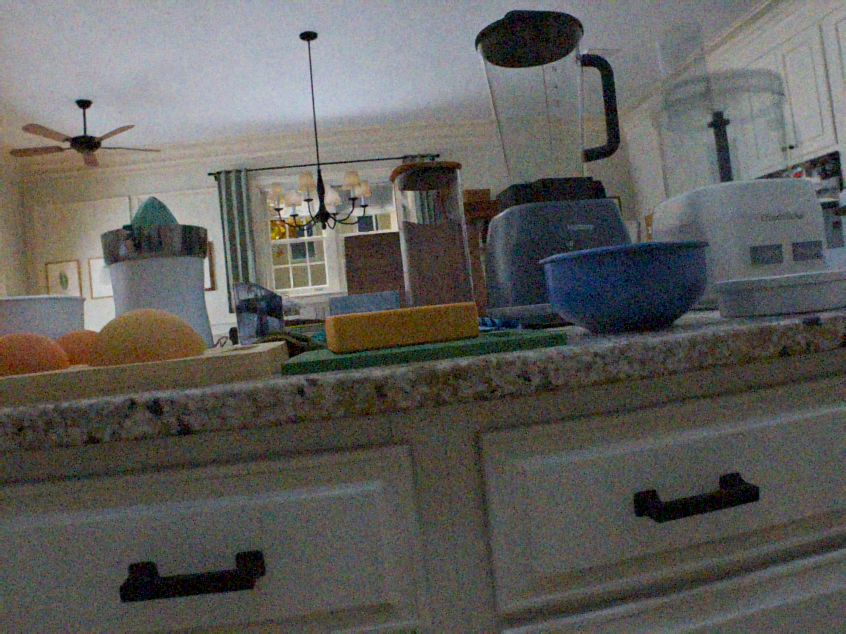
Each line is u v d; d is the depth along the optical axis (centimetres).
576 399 45.9
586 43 466.9
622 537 44.2
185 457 41.5
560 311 55.0
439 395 40.8
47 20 334.0
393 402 40.3
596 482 43.9
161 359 44.2
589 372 42.4
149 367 41.3
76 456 40.3
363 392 40.0
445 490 44.3
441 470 44.3
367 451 42.0
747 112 391.9
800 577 47.4
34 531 37.8
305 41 412.3
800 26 331.7
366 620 41.9
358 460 41.8
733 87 493.1
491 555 44.0
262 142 629.9
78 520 38.4
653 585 46.9
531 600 43.7
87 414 37.2
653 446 44.7
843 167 317.9
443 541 44.3
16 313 81.5
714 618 45.7
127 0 327.3
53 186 604.7
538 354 42.1
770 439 46.3
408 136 657.4
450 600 44.3
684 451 45.0
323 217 403.8
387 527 42.0
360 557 41.3
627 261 48.8
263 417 39.0
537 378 41.8
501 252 78.1
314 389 39.5
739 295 54.7
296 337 64.0
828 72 318.4
